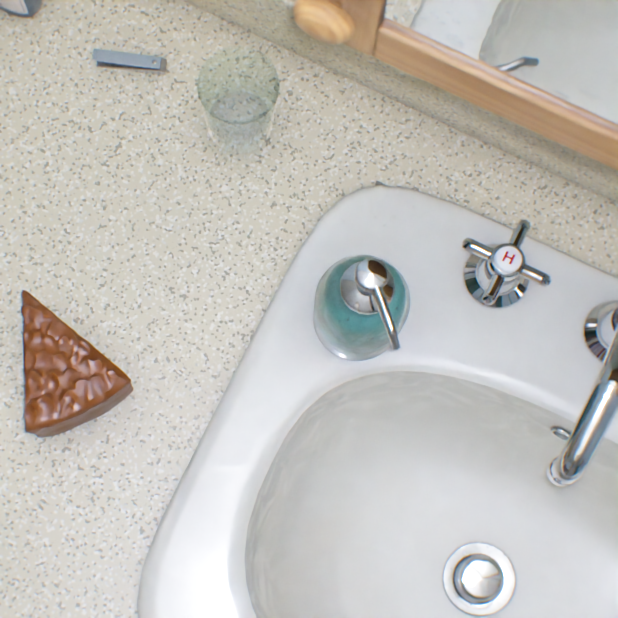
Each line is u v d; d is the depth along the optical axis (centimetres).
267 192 126.3
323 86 128.0
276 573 129.4
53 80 128.0
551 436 127.9
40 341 117.3
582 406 121.9
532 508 133.9
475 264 123.0
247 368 122.3
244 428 121.4
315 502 132.7
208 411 122.9
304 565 132.0
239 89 128.0
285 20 122.3
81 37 128.7
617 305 122.4
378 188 125.4
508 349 122.7
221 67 128.3
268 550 128.3
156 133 127.2
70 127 127.3
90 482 121.8
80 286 124.8
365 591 132.6
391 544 133.5
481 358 122.5
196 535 119.8
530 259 124.1
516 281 121.6
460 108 122.4
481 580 131.4
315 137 127.2
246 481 120.7
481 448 133.7
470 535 133.8
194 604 118.8
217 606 118.8
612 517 132.5
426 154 127.0
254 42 128.7
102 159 126.8
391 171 126.7
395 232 124.4
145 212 126.0
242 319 124.3
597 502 132.5
